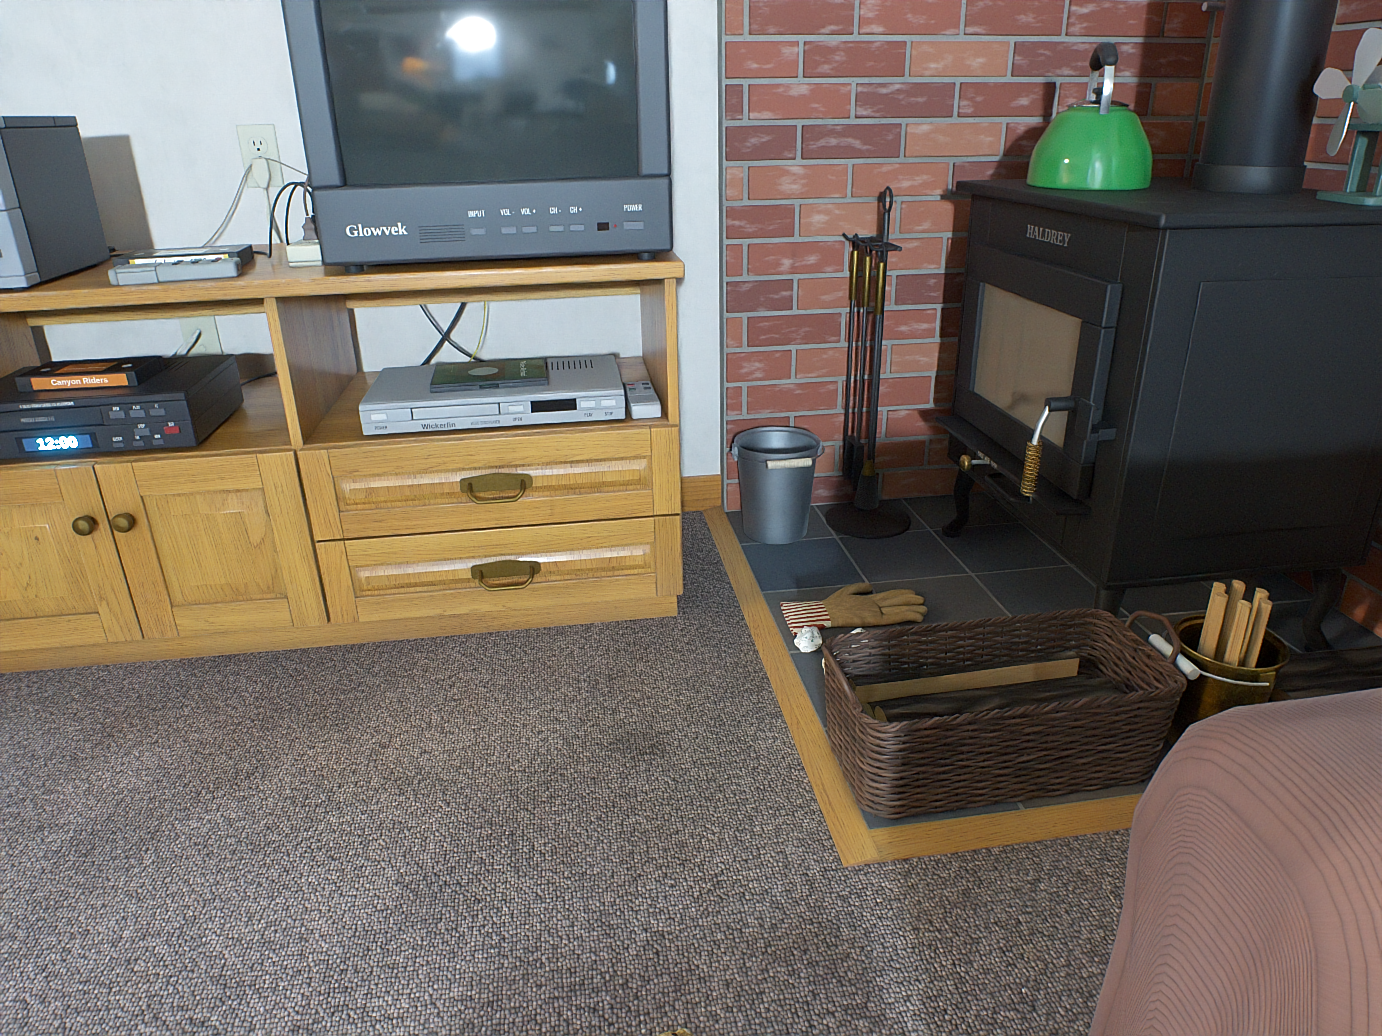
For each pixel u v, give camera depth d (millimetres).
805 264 1888
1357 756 345
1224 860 368
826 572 1809
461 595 1551
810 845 1148
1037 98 1823
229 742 1358
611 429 1483
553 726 1384
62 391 1403
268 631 1578
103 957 1001
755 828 1178
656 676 1504
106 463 1382
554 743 1347
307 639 1595
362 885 1098
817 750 1308
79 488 1385
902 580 1775
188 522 1433
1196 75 1848
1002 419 1593
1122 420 1286
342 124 1266
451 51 1243
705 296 1946
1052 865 1107
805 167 1811
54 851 1151
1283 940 337
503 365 1583
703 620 1668
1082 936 1009
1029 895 1065
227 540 1454
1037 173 1509
